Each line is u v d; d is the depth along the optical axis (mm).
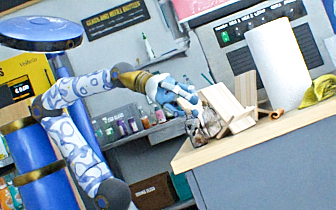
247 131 1460
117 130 5509
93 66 5859
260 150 1428
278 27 1574
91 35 5836
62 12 5866
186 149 1600
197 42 5815
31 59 5104
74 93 1805
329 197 1423
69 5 5863
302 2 1934
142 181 5676
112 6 5846
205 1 1962
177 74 5826
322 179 1423
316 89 1509
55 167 1936
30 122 1921
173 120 5218
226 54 1944
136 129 5302
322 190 1423
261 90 1946
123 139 5238
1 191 3149
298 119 1414
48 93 1852
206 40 1951
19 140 1890
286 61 1570
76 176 1856
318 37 1936
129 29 5841
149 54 5674
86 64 5862
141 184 5388
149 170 5847
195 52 5817
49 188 1897
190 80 5822
